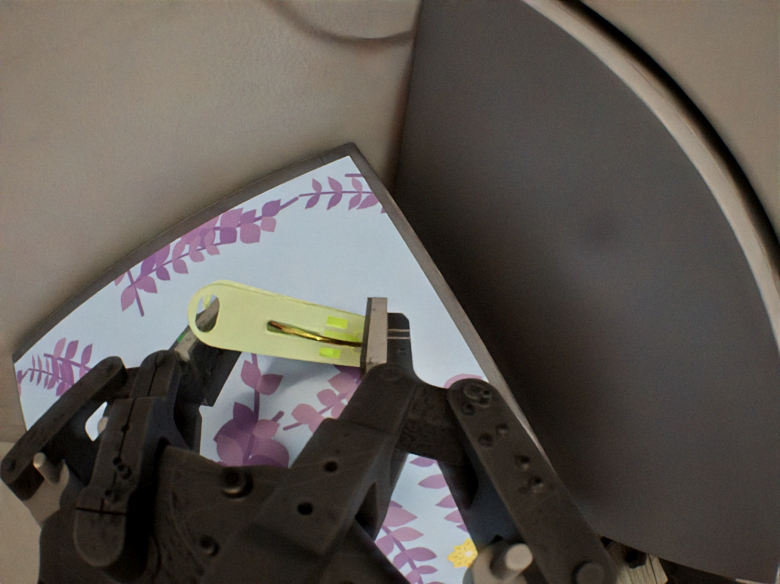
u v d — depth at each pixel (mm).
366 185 232
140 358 182
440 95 203
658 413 142
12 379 196
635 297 137
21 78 52
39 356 168
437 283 217
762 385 70
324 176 232
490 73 152
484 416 67
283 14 130
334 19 149
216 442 173
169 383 71
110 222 180
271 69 162
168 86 130
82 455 54
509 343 288
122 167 153
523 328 255
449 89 191
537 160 160
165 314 193
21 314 161
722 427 95
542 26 104
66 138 105
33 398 155
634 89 87
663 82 95
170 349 91
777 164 53
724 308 87
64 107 90
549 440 289
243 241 213
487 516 54
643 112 89
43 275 160
